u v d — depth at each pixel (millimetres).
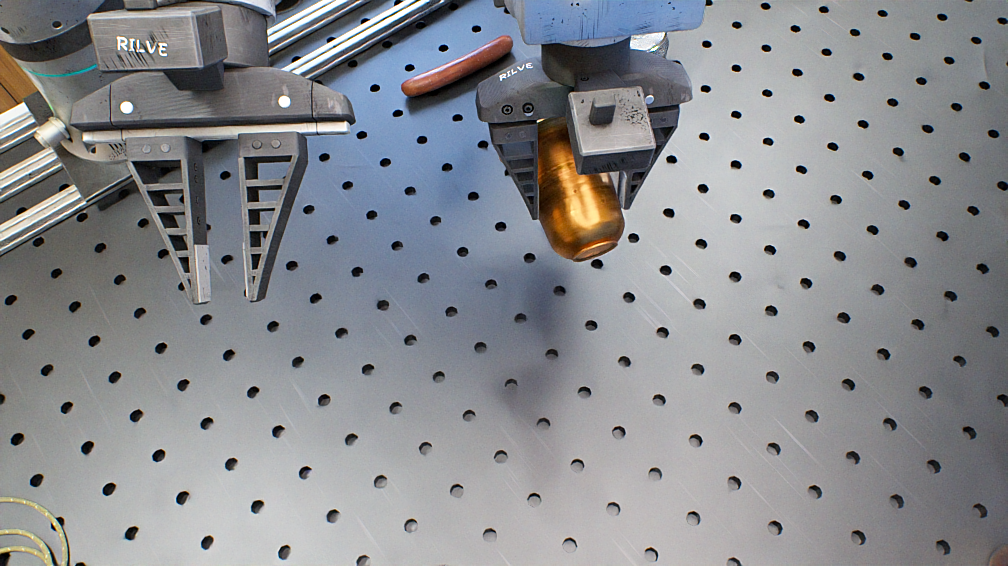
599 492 712
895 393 746
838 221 836
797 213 843
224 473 731
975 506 705
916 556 678
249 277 399
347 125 405
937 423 731
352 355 782
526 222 848
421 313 801
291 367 778
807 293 798
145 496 723
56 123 845
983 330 773
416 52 968
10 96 1599
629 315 793
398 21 972
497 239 839
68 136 857
